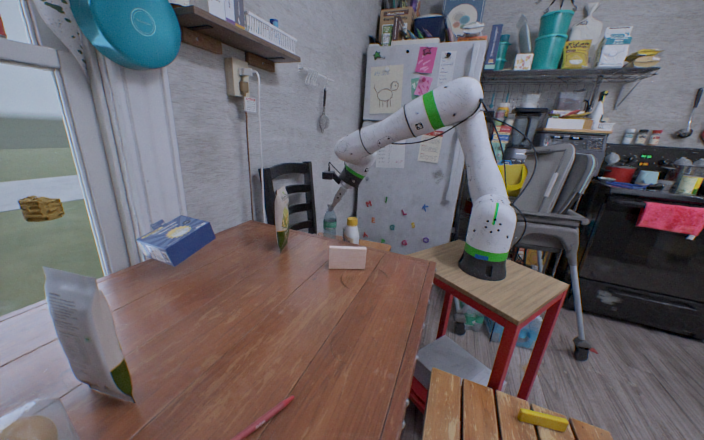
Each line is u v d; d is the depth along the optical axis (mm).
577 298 1383
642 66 1666
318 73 1381
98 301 282
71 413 322
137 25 558
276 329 474
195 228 615
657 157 1890
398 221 2033
